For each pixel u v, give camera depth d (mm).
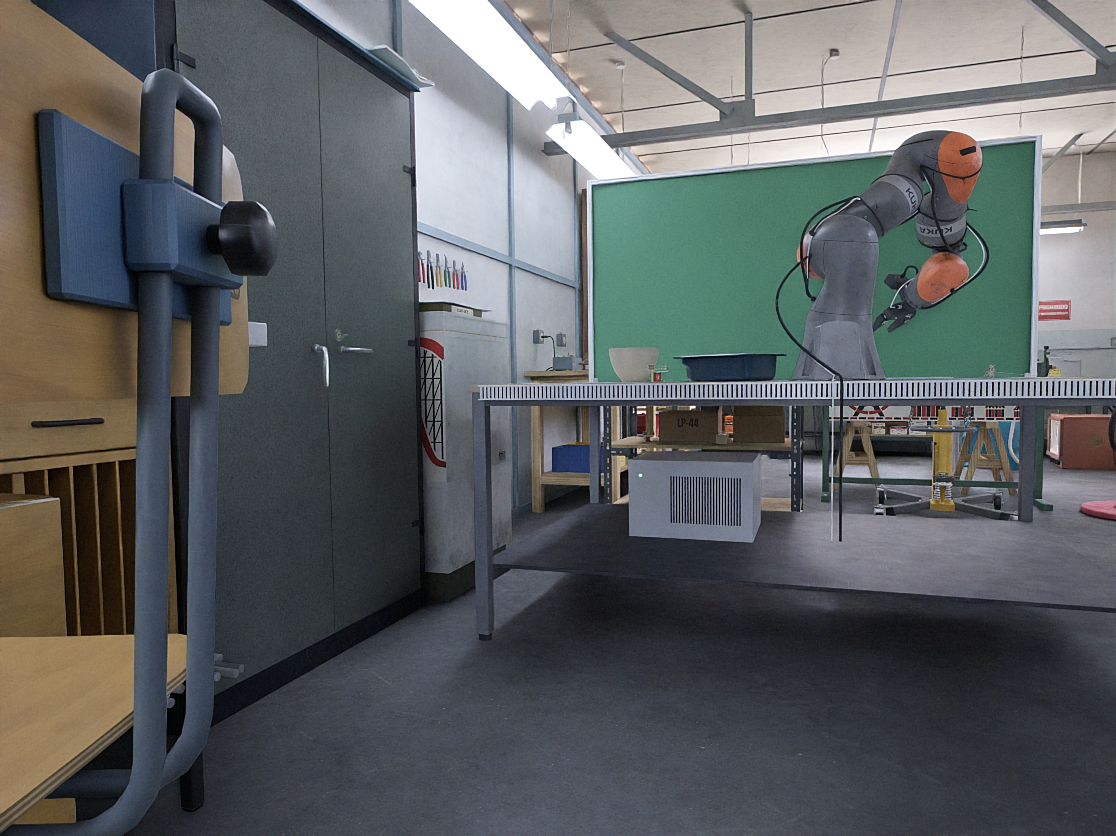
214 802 1442
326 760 1597
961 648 2211
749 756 1593
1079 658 2122
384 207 2430
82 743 424
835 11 4456
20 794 371
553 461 4645
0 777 390
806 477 6074
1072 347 7531
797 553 2431
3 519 969
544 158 4931
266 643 1930
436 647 2272
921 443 8033
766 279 3231
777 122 4387
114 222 362
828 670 2057
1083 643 2240
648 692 1926
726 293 3288
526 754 1613
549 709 1833
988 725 1721
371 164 2359
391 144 2466
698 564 2302
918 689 1924
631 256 3413
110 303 360
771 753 1605
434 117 3547
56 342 334
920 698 1870
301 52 2041
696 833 1325
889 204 2031
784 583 2076
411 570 2606
